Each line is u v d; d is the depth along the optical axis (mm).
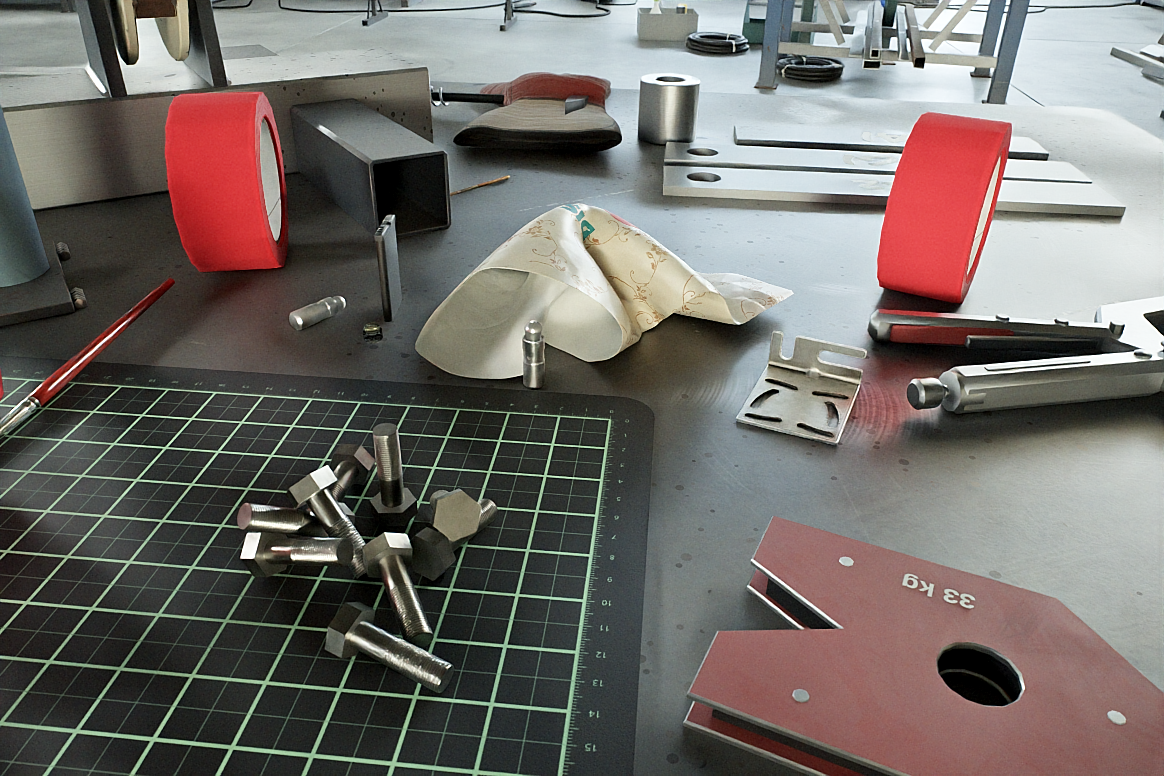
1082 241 678
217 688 293
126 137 700
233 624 318
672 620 327
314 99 765
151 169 720
